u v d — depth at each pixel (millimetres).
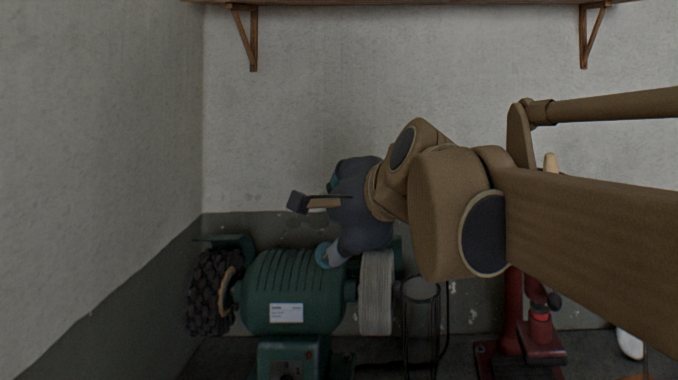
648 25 977
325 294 717
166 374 772
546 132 958
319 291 719
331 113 948
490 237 281
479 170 303
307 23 958
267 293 715
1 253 459
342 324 926
